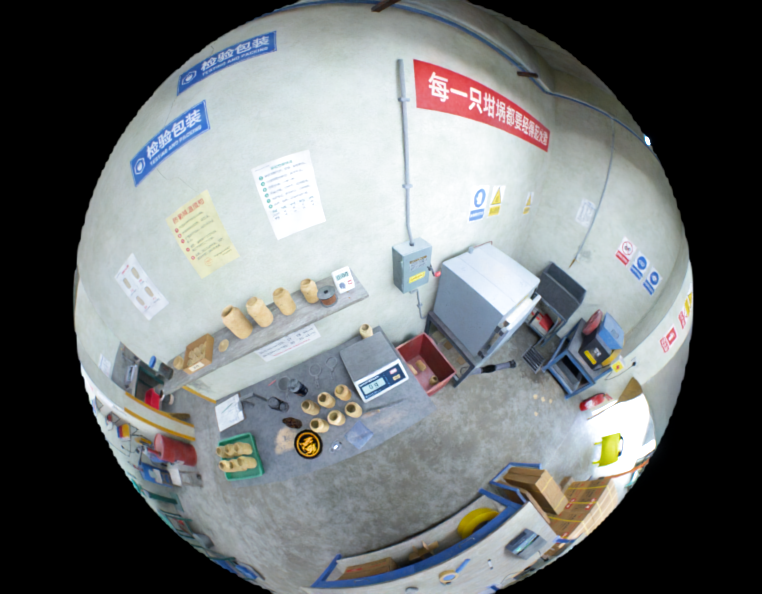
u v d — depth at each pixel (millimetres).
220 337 659
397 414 915
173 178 237
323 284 833
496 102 520
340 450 785
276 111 310
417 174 724
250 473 613
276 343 959
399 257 922
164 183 220
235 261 571
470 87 435
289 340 1001
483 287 1003
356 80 329
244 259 591
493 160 834
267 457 714
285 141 402
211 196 375
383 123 497
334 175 574
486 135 684
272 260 665
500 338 977
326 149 490
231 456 639
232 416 860
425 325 1748
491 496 737
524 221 1558
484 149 752
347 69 282
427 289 1391
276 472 657
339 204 665
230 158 337
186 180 278
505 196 1126
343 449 789
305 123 388
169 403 1317
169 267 389
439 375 1705
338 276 749
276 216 564
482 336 1084
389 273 1072
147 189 173
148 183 164
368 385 976
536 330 1828
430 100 467
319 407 943
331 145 487
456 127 603
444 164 739
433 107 496
